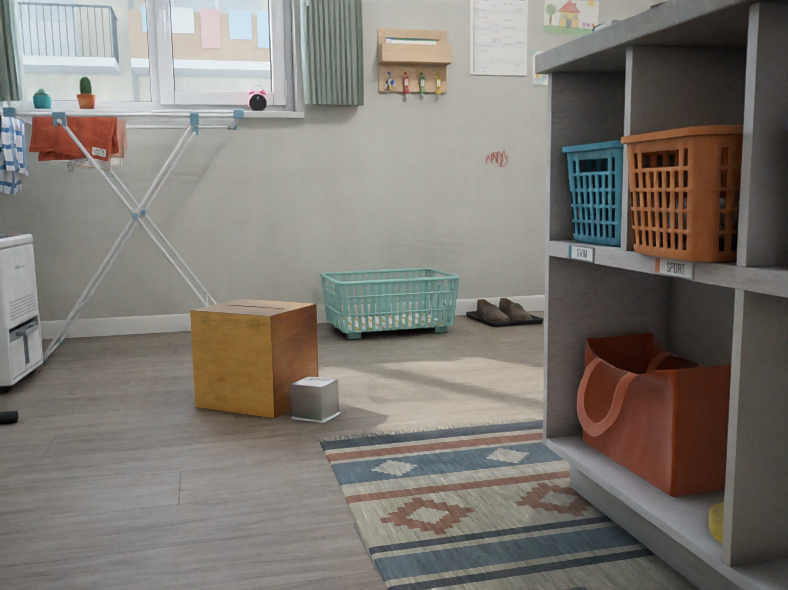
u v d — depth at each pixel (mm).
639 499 1294
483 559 1319
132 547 1393
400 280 3279
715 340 1504
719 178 1031
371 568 1302
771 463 1053
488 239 3889
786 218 1005
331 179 3648
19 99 3222
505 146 3843
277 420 2152
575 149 1440
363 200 3700
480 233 3873
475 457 1820
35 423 2157
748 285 994
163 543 1407
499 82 3790
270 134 3548
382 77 3630
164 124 3275
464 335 3357
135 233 3459
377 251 3752
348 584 1251
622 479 1383
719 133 1011
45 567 1323
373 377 2629
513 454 1836
